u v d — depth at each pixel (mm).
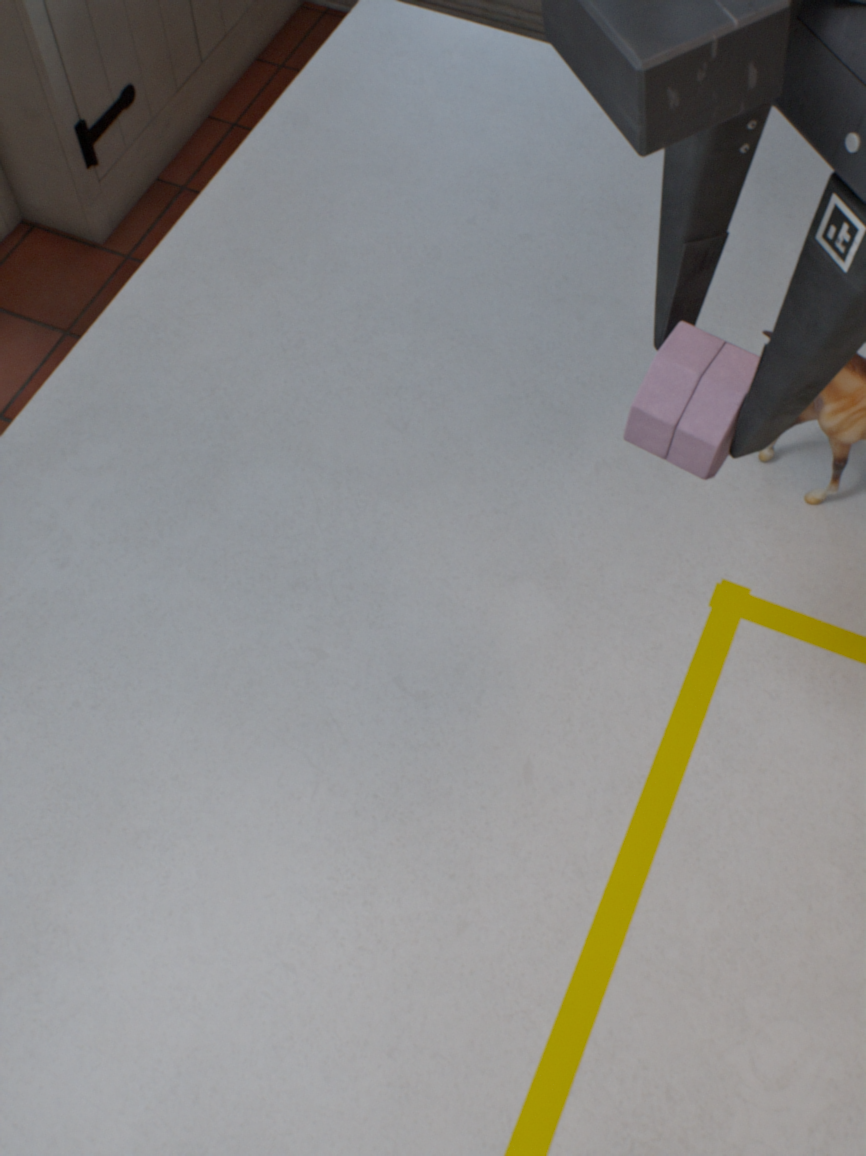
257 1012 646
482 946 666
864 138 338
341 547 807
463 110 1053
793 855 694
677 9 309
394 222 976
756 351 903
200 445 853
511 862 691
